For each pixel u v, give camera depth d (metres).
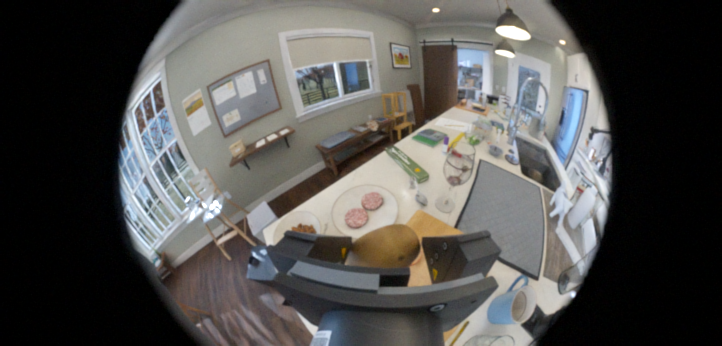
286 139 1.707
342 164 2.324
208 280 0.561
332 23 1.346
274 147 1.629
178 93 0.401
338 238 0.112
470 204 0.366
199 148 0.859
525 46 0.753
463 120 0.982
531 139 0.622
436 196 0.436
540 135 0.556
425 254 0.119
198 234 0.909
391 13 1.712
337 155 2.241
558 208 0.150
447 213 0.374
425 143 0.718
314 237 0.075
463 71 3.755
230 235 0.948
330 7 1.162
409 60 2.707
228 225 1.294
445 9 1.200
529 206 0.267
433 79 2.953
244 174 1.420
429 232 0.312
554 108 0.831
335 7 1.201
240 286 0.700
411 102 3.052
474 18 1.150
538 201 0.255
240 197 1.440
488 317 0.090
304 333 0.472
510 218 0.275
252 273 0.638
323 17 1.213
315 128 1.960
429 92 3.251
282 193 1.907
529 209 0.259
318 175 2.164
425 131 0.798
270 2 0.617
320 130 2.029
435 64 2.666
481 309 0.122
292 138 1.770
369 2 1.265
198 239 0.898
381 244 0.129
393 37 2.142
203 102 0.736
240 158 1.071
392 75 2.568
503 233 0.250
